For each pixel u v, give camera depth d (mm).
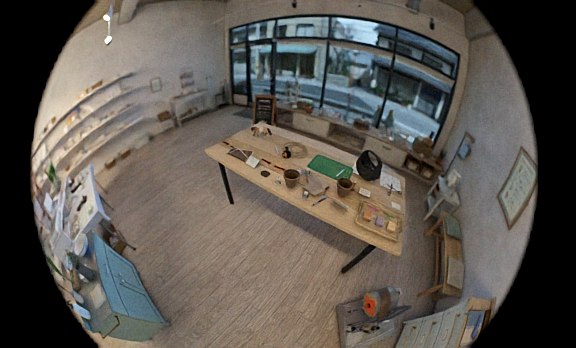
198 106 4205
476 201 822
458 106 1482
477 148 948
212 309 914
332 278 1216
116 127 2200
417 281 1020
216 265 1255
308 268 1303
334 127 3440
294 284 1180
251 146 1488
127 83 1997
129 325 271
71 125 830
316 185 1113
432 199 1738
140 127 2845
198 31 2803
